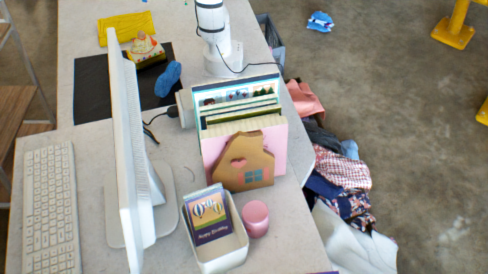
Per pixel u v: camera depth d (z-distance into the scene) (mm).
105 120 1607
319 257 1297
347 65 3132
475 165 2609
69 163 1462
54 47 3178
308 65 3122
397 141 2709
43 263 1244
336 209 2105
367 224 2117
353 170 2311
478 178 2551
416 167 2590
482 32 3405
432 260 2231
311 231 1349
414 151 2663
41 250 1275
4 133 2218
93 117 1702
